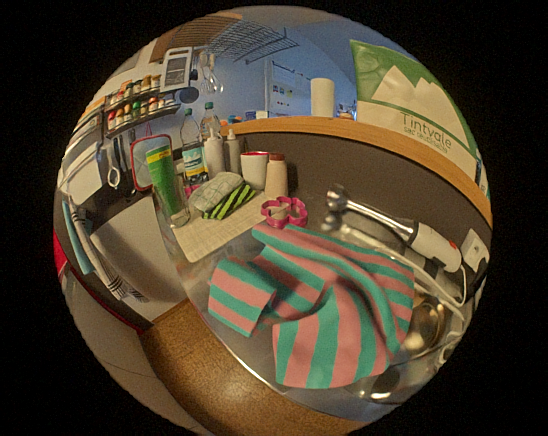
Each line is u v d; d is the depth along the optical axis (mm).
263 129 375
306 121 279
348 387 56
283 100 829
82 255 148
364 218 289
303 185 401
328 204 287
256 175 371
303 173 381
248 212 311
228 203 305
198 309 140
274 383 75
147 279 622
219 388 415
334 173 318
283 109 877
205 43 156
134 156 304
